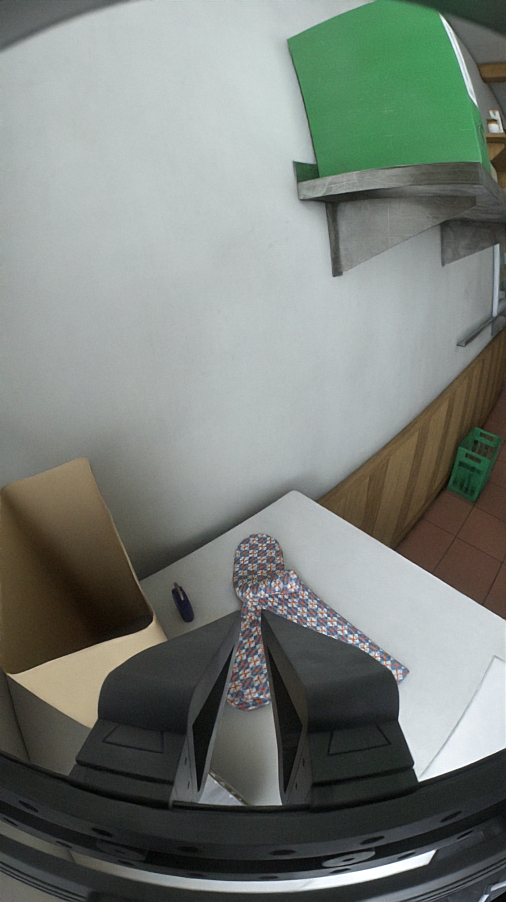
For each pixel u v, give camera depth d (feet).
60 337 1.150
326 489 2.495
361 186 1.145
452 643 0.854
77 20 0.628
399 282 2.229
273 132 1.260
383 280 2.091
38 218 0.955
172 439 1.559
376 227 1.420
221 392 1.619
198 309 1.407
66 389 1.226
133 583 1.254
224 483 1.838
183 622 1.283
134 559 1.683
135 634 0.455
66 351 1.179
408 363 2.691
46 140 0.847
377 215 1.378
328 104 1.145
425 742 0.571
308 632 0.273
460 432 4.830
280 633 0.283
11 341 1.060
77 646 0.899
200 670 0.207
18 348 1.082
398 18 0.514
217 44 0.924
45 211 0.958
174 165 1.116
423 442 3.516
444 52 0.502
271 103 1.187
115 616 1.283
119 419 1.385
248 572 1.441
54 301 1.094
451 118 0.712
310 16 1.000
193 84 0.986
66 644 0.804
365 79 0.895
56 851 0.375
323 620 1.141
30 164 0.860
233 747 0.768
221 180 1.239
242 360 1.624
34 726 0.861
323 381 2.025
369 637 1.023
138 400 1.403
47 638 0.684
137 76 0.872
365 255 1.563
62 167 0.920
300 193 1.443
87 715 0.514
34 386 1.157
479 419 5.942
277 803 0.551
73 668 0.441
